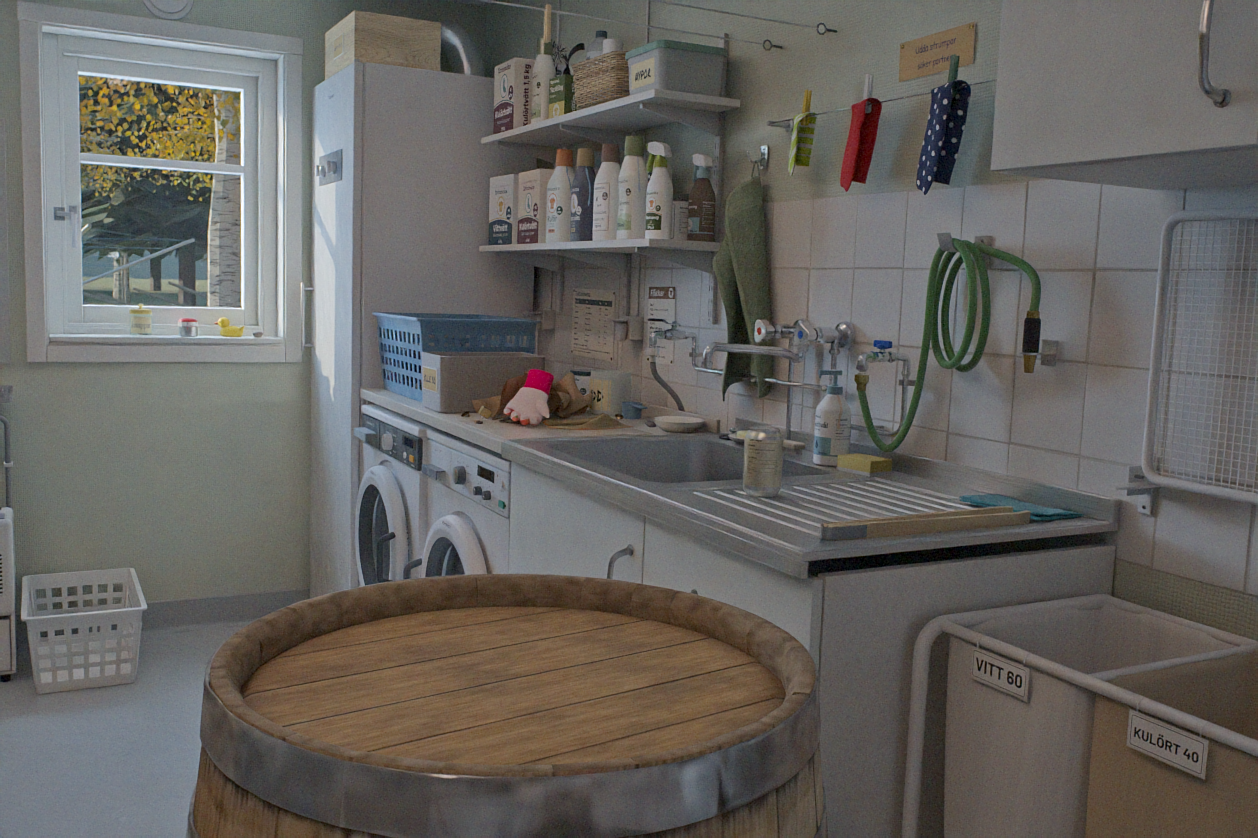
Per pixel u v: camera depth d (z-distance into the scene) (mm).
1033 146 1493
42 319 3658
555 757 965
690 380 2969
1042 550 1746
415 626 1316
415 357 3356
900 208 2238
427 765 865
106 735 3038
